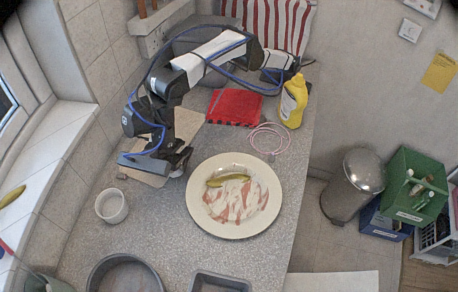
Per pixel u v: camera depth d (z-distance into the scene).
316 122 1.347
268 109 0.837
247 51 0.553
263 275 0.588
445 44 0.632
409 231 1.433
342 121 1.271
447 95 0.829
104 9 0.452
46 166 0.491
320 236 1.581
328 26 0.836
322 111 1.263
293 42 0.906
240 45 0.495
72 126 0.548
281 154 0.751
